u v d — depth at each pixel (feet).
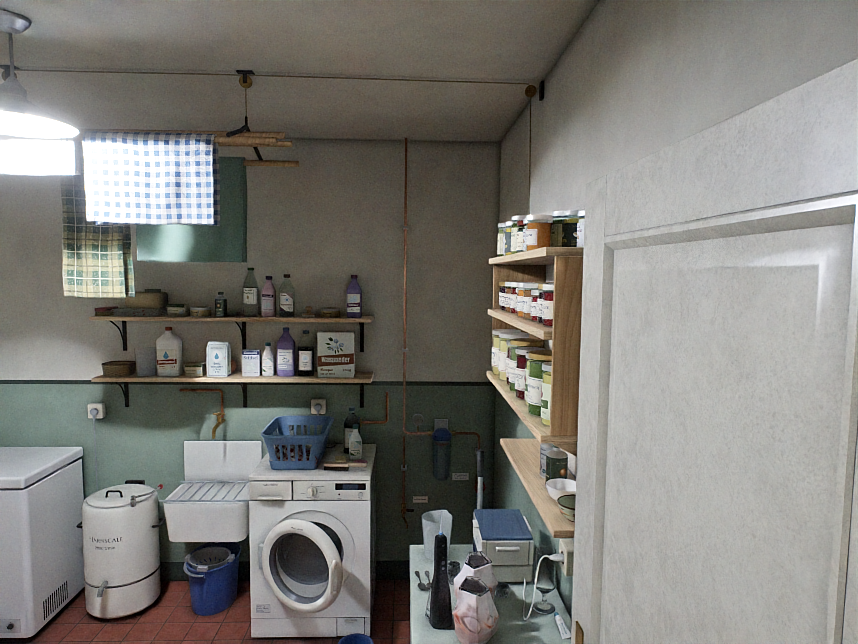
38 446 11.028
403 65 6.939
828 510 1.822
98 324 10.876
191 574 10.034
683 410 2.675
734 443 2.282
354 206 10.853
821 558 1.848
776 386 2.038
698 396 2.547
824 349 1.826
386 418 11.047
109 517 9.750
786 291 1.989
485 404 11.250
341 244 10.903
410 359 11.128
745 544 2.210
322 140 10.734
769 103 2.059
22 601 9.258
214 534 10.130
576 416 4.315
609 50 5.004
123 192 6.552
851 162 1.694
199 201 6.589
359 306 10.420
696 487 2.560
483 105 8.523
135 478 11.142
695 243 2.609
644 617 3.067
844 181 1.720
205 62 6.907
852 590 1.682
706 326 2.486
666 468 2.834
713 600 2.423
